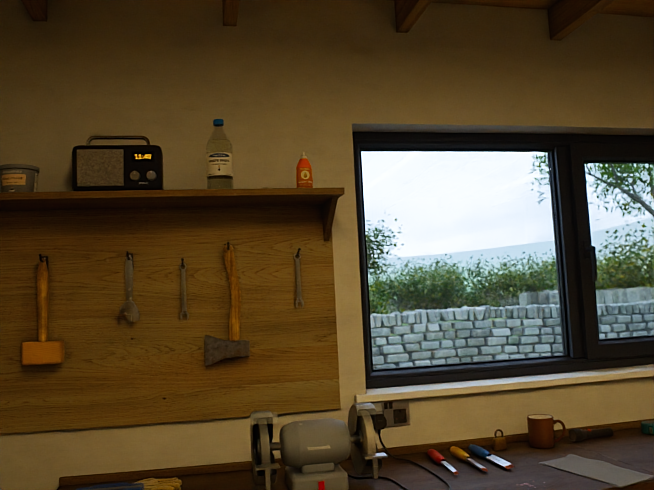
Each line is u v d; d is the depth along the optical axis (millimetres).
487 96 2254
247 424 1979
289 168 2086
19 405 1837
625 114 2362
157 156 1869
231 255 1964
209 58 2070
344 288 2083
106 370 1895
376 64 2183
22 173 1772
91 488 1345
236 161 2054
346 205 2112
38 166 1931
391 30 2206
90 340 1895
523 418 2161
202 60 2064
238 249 2009
